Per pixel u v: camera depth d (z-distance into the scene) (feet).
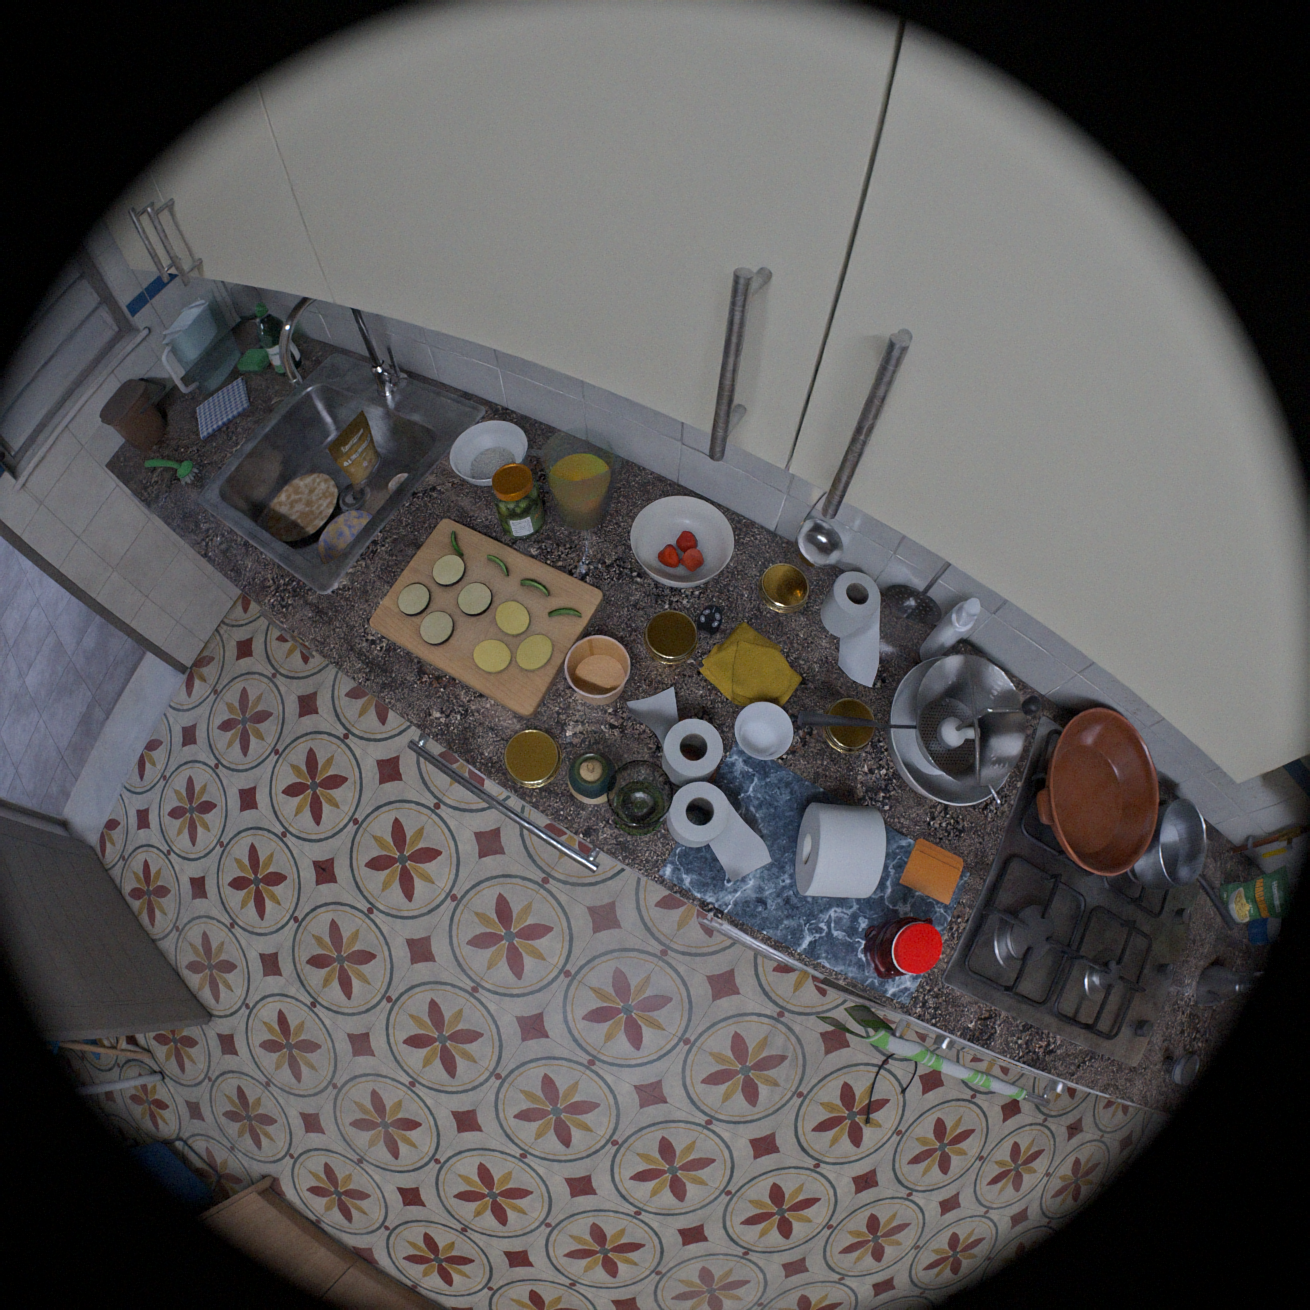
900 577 3.303
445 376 4.050
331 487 4.385
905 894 2.863
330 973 5.321
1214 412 0.645
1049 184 0.558
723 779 3.093
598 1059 5.107
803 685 3.273
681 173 0.931
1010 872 2.860
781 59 0.610
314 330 4.321
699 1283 4.050
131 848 5.649
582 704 3.237
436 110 0.960
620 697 3.251
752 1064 5.070
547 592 3.348
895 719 3.106
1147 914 2.691
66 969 3.353
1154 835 2.536
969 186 0.657
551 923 5.594
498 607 3.326
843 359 1.152
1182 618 1.039
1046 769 3.061
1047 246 0.659
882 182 0.747
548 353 1.644
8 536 3.268
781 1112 4.864
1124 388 0.767
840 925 2.819
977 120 0.538
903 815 3.016
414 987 5.321
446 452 3.836
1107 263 0.603
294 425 4.234
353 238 1.515
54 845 4.710
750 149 0.815
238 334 4.563
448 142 1.050
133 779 5.967
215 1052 4.843
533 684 3.199
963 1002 2.634
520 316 1.553
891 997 2.670
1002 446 1.078
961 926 2.789
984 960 2.694
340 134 1.097
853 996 3.605
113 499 4.379
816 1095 4.916
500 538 3.596
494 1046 5.132
